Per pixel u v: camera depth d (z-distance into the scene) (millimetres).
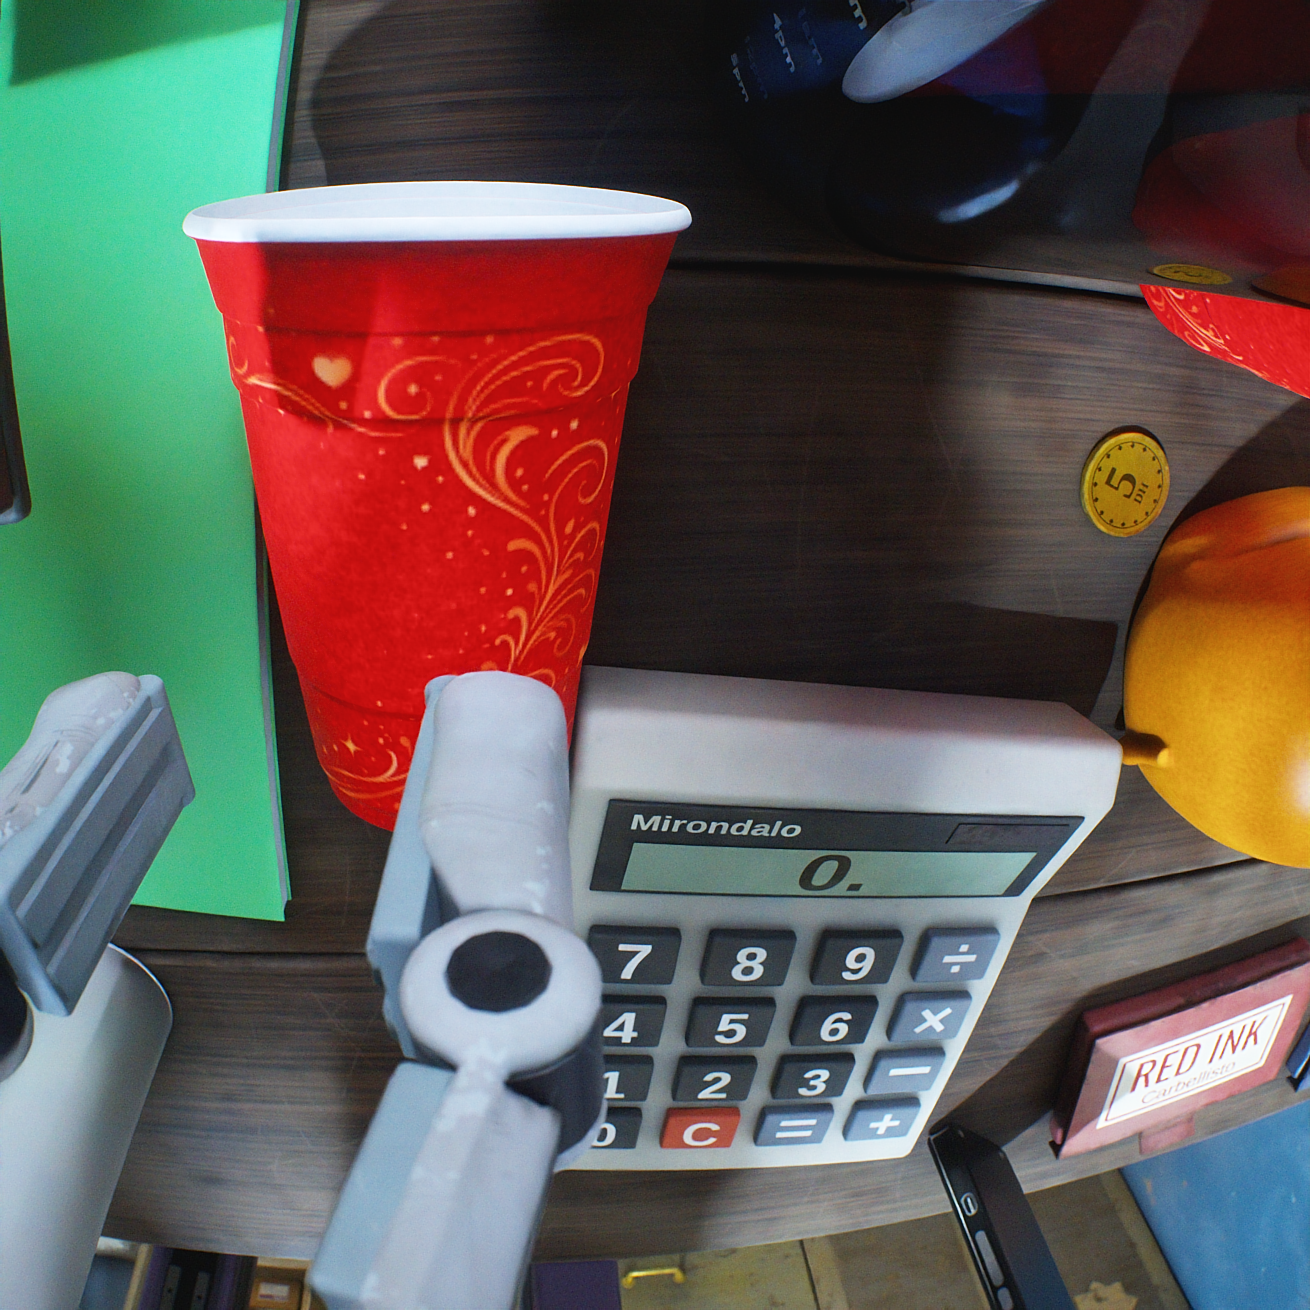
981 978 239
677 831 198
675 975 233
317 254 105
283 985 245
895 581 212
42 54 136
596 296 121
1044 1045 288
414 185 166
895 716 202
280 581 149
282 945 239
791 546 207
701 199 175
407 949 62
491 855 67
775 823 197
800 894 220
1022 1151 315
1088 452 203
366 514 131
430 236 103
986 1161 289
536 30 157
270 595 200
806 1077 248
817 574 210
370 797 167
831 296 185
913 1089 257
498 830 70
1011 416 199
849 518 205
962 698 221
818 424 196
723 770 190
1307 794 171
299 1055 257
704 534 204
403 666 146
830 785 193
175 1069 257
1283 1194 1041
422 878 66
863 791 195
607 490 154
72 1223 161
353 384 118
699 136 169
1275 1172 1073
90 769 75
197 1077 259
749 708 196
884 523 206
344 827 225
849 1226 322
